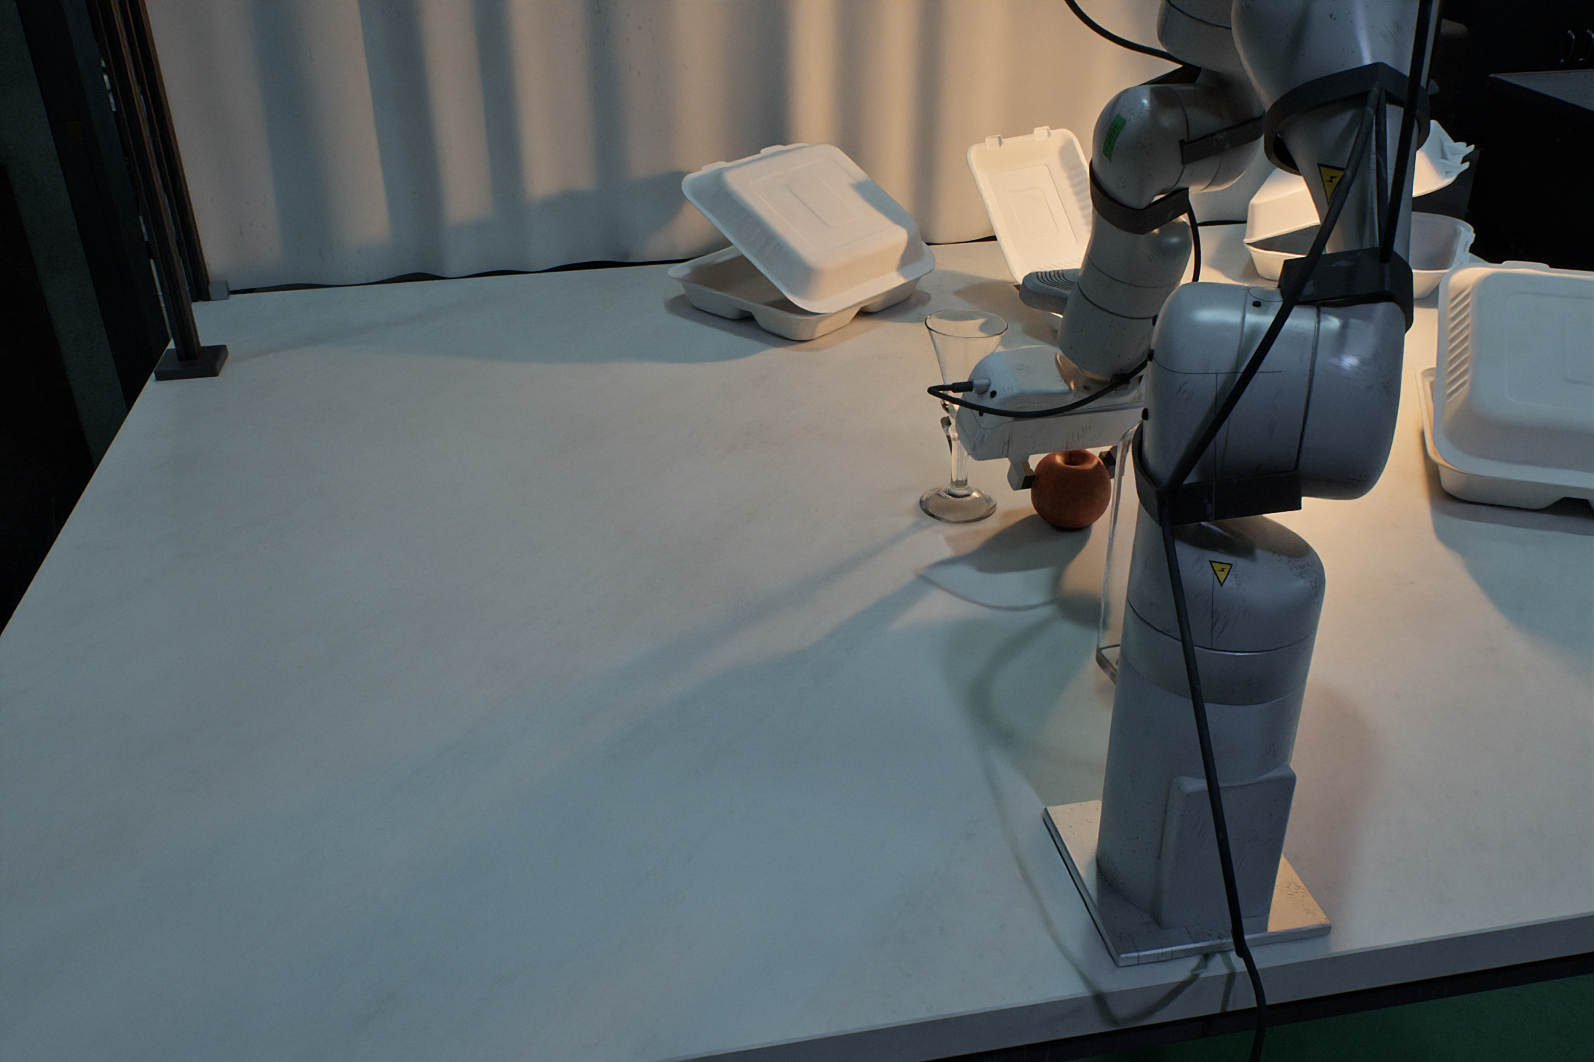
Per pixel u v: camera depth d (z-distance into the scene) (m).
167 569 1.076
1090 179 0.930
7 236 1.946
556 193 1.656
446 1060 0.670
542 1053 0.673
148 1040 0.683
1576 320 1.130
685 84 1.617
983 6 1.628
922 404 1.329
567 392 1.363
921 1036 0.694
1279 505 0.606
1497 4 5.370
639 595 1.036
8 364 2.031
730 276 1.613
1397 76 0.602
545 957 0.727
